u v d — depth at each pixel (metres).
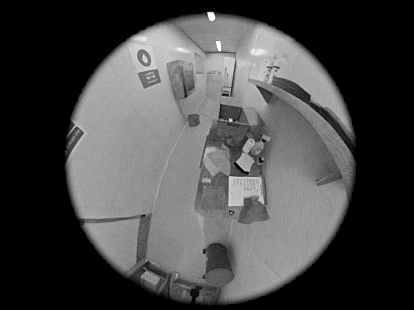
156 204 1.019
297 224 0.143
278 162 0.387
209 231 0.862
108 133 0.307
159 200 1.061
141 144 0.756
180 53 0.649
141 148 0.767
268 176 0.472
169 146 1.459
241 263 0.316
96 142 0.208
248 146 0.539
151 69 0.433
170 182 1.239
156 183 1.133
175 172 1.338
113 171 0.396
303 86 0.120
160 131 1.094
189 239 0.777
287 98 0.119
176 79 0.857
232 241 0.704
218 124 0.577
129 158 0.596
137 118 0.598
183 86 1.003
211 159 0.557
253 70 0.575
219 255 0.495
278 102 0.343
